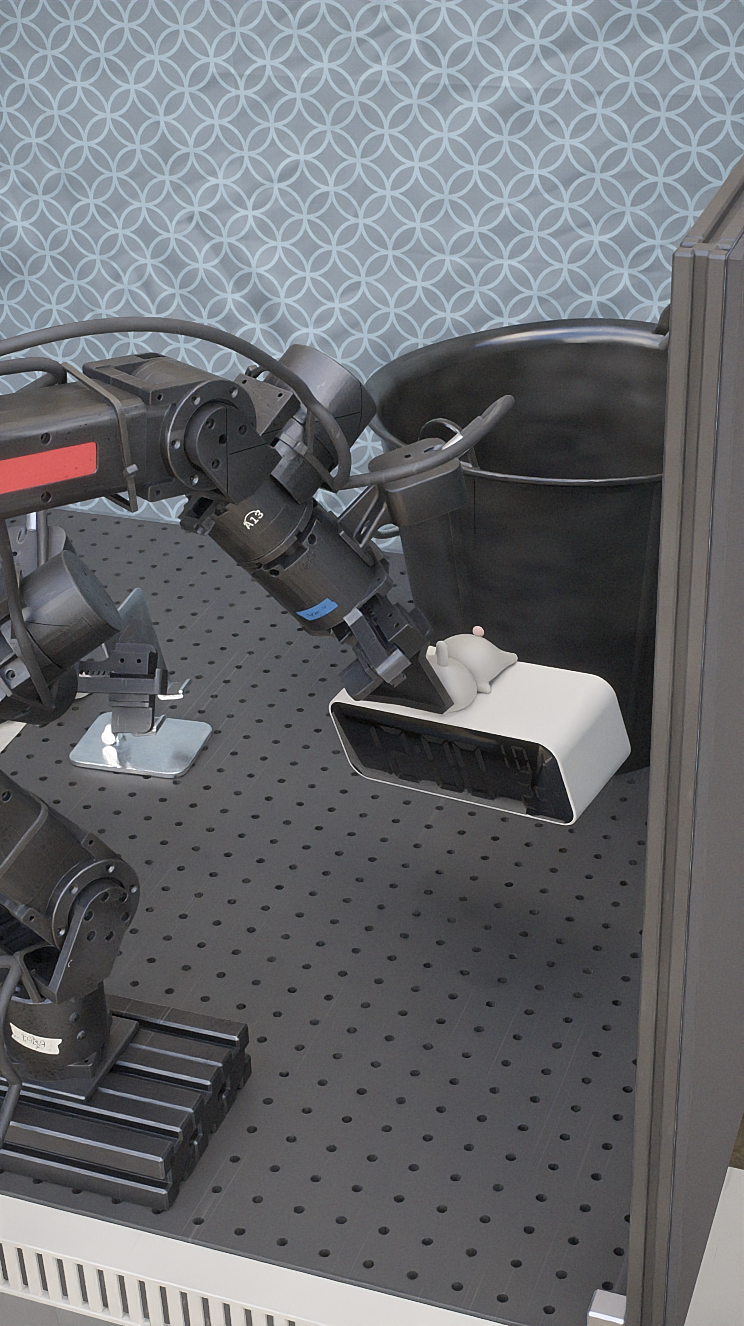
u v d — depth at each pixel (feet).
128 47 5.307
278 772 4.761
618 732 3.819
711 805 2.632
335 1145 3.626
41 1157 3.549
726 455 2.358
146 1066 3.639
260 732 4.929
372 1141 3.631
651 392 4.942
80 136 5.490
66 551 3.938
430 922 4.213
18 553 4.186
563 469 5.089
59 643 3.874
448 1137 3.634
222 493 3.350
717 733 2.587
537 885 4.317
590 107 4.946
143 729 4.269
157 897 4.327
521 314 5.288
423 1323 3.263
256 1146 3.631
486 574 4.380
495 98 5.020
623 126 4.940
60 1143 3.497
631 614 4.390
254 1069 3.818
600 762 3.783
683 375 2.327
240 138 5.323
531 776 3.755
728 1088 3.350
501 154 5.088
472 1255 3.402
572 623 4.391
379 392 4.645
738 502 2.467
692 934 2.729
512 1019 3.922
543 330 4.968
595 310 5.208
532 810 3.822
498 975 4.046
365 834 4.515
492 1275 3.337
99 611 3.883
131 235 5.588
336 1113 3.701
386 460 3.614
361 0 5.017
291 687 5.123
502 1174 3.545
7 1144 3.582
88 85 5.404
